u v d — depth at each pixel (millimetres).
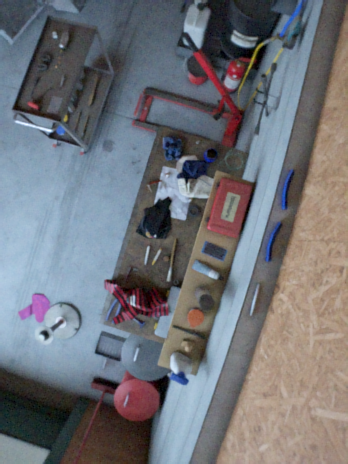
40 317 2752
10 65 2824
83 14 2839
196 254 1506
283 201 1118
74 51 2029
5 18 2571
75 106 2677
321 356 680
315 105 1143
